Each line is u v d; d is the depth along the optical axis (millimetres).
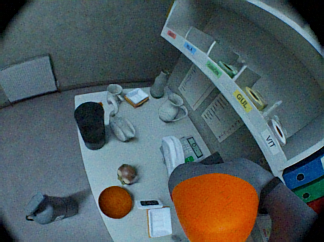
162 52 1882
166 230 376
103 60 1550
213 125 651
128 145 559
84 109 390
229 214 97
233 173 144
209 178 151
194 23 468
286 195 87
